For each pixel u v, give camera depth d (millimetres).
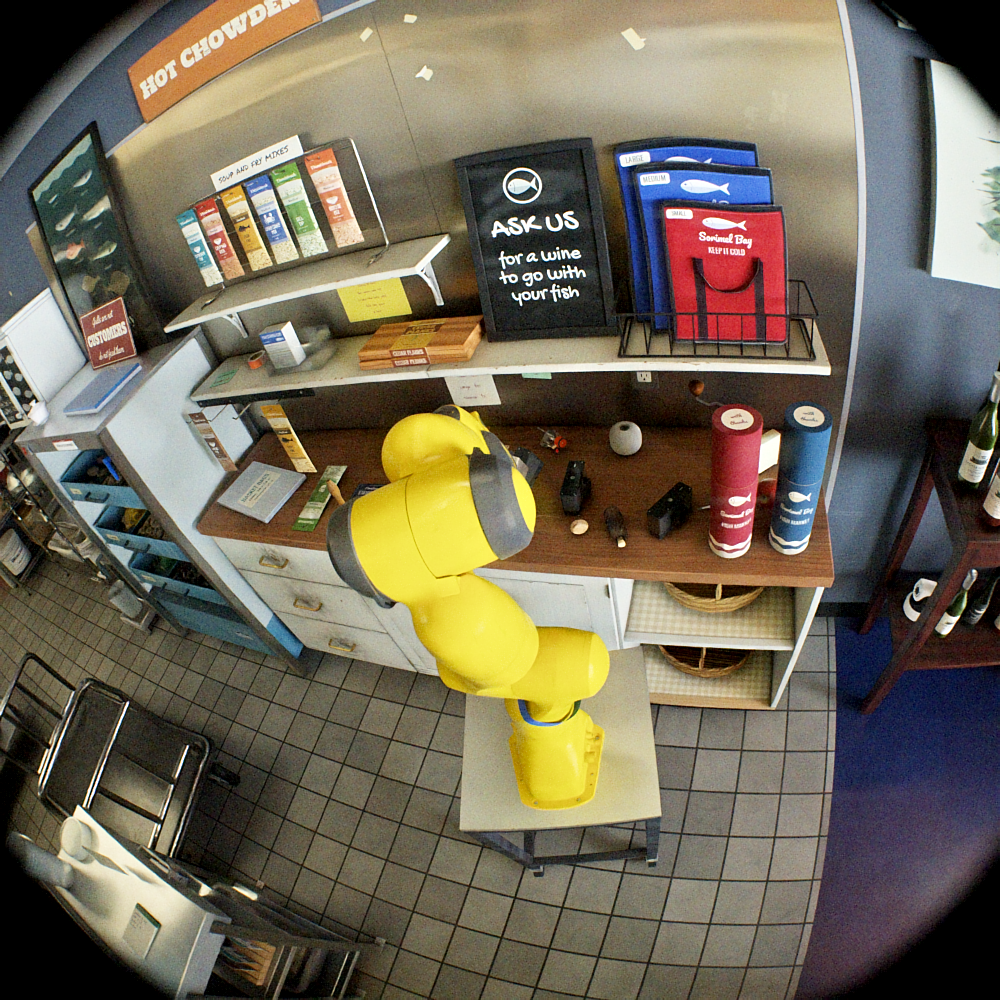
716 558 1117
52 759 990
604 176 1019
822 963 941
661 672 1765
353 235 1158
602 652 751
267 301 1238
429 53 883
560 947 1243
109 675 2418
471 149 1043
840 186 853
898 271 929
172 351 1528
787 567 1051
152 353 1585
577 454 1450
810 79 710
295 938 963
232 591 1843
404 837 1625
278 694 2165
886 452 1272
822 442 863
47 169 1191
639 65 813
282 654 2077
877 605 1599
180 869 1119
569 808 911
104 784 1598
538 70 873
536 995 1124
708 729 1679
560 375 1434
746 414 920
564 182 1025
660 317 1109
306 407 1787
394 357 1289
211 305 1376
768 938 1081
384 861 1564
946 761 1257
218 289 1500
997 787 1081
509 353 1222
